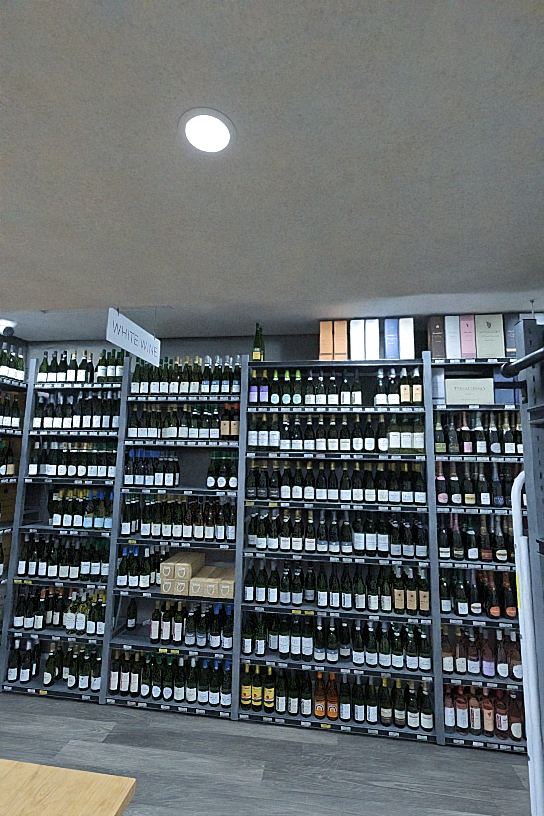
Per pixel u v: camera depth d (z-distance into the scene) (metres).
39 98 0.552
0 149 0.647
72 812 1.181
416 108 0.556
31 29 0.462
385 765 2.344
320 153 0.642
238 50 0.481
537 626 1.005
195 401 3.287
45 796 1.234
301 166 0.672
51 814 1.173
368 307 2.811
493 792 2.168
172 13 0.442
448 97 0.539
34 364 3.329
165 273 1.079
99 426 3.195
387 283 1.114
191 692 2.798
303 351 3.428
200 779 2.218
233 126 0.590
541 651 0.986
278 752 2.431
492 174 0.682
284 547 2.840
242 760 2.362
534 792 0.998
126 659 2.914
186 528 2.960
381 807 2.062
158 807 2.037
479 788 2.193
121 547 3.420
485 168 0.668
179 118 0.580
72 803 1.211
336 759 2.384
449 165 0.663
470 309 2.812
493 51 0.477
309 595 2.856
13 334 3.622
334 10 0.436
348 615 2.703
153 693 2.833
